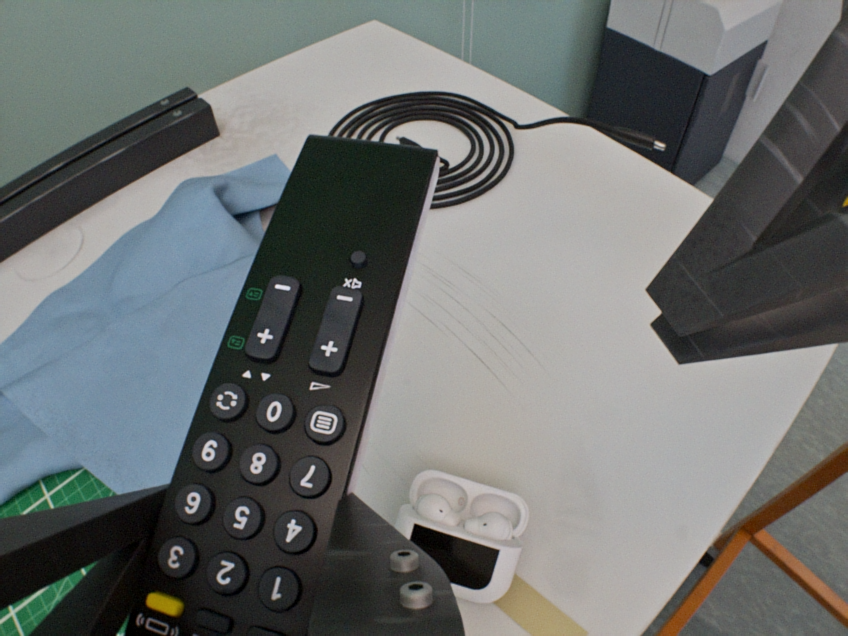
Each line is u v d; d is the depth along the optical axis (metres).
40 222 0.419
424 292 0.387
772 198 0.081
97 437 0.300
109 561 0.114
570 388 0.341
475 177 0.456
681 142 1.257
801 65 1.315
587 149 0.484
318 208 0.162
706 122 1.254
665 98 1.212
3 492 0.280
